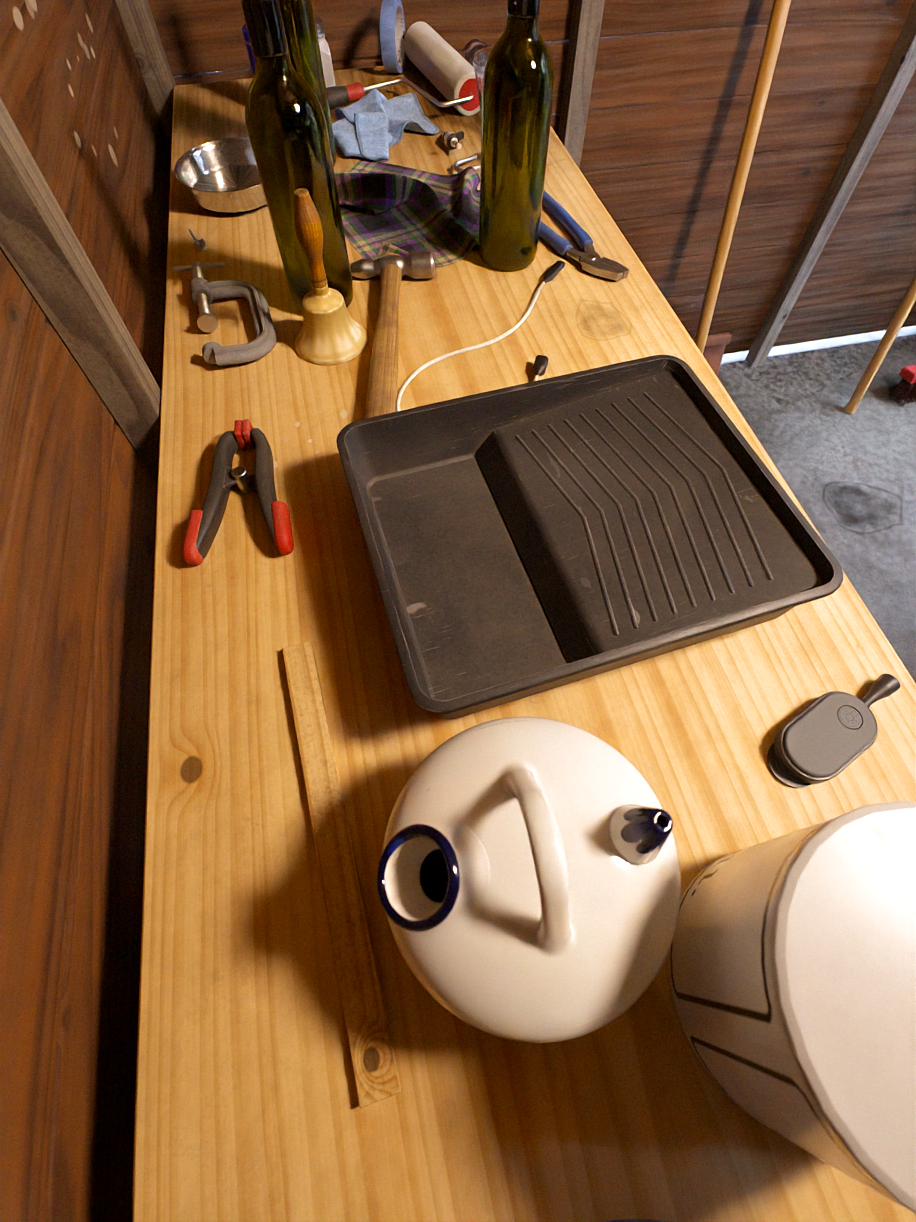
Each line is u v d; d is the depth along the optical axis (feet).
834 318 6.188
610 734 1.475
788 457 5.694
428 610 1.638
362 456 1.787
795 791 1.404
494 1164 1.078
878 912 0.827
